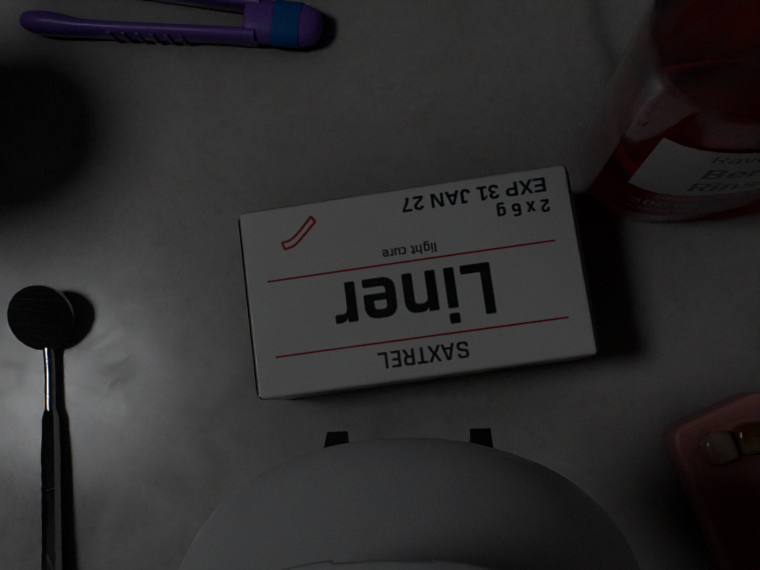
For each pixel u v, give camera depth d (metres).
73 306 0.302
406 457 0.125
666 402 0.279
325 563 0.083
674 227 0.287
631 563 0.120
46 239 0.307
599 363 0.283
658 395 0.280
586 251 0.289
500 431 0.282
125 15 0.317
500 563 0.102
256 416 0.290
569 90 0.298
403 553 0.103
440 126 0.300
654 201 0.255
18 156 0.312
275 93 0.307
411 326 0.254
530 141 0.296
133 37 0.310
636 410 0.279
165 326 0.298
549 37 0.301
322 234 0.261
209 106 0.309
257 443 0.289
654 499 0.275
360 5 0.310
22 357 0.301
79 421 0.295
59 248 0.306
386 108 0.303
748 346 0.279
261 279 0.260
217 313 0.297
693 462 0.259
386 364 0.253
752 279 0.283
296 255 0.260
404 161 0.299
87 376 0.298
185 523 0.287
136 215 0.305
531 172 0.258
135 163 0.308
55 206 0.308
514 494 0.118
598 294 0.286
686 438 0.260
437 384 0.286
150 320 0.299
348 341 0.255
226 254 0.300
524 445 0.281
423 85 0.303
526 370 0.285
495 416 0.283
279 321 0.258
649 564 0.272
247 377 0.293
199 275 0.300
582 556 0.110
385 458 0.125
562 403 0.282
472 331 0.252
